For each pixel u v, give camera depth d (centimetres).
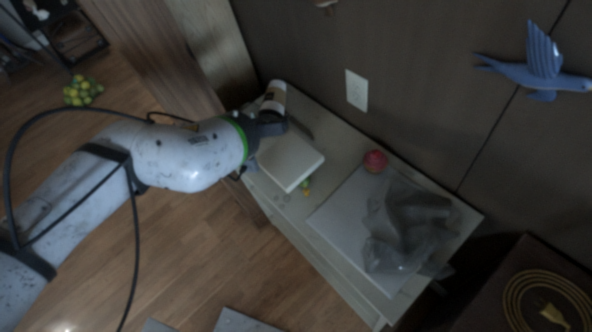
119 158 44.2
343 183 81.5
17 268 35.2
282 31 87.2
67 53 252.2
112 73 267.1
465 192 71.9
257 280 150.7
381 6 54.5
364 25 60.9
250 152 56.2
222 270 156.4
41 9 244.7
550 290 56.7
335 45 72.5
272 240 160.3
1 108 268.1
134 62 73.6
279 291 146.1
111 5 63.9
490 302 57.4
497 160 57.7
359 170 82.7
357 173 82.4
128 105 240.0
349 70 74.5
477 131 56.8
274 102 70.9
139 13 68.3
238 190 133.7
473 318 56.5
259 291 147.7
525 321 54.9
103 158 44.3
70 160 43.9
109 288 161.8
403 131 74.6
